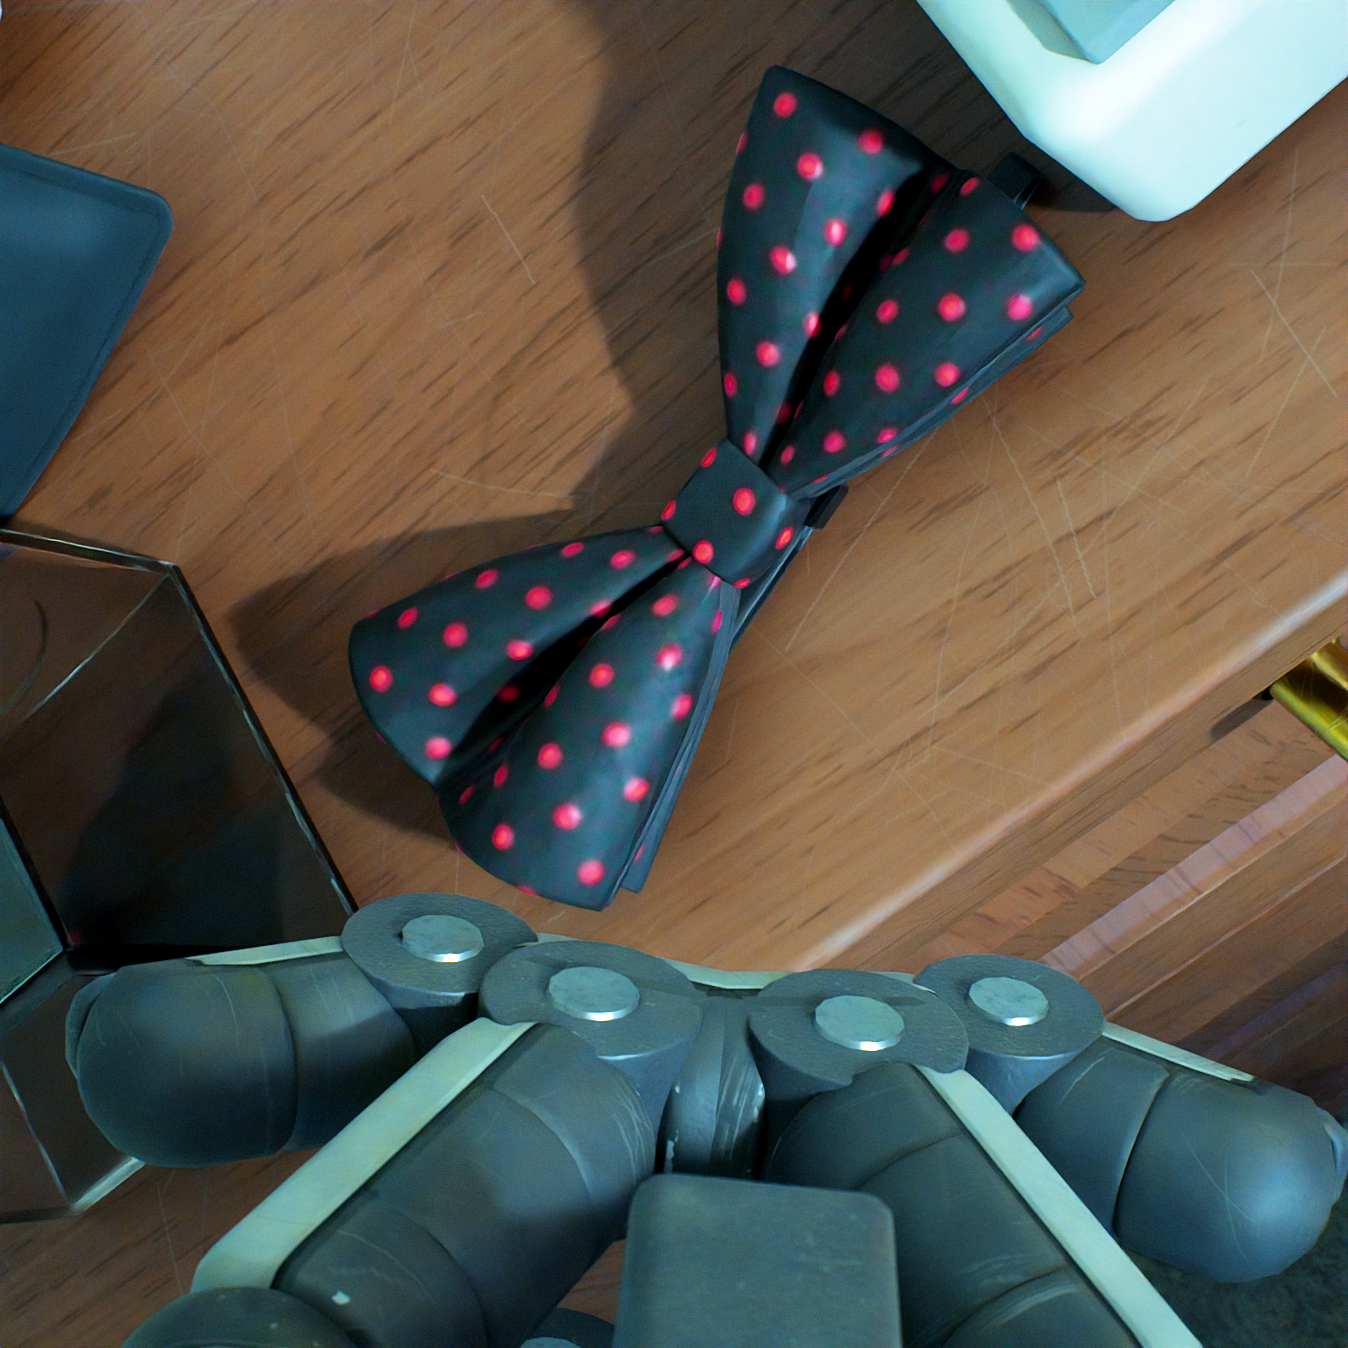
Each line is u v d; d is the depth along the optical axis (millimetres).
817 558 396
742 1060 211
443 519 427
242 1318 173
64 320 449
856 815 390
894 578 390
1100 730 374
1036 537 380
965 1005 220
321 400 440
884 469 392
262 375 446
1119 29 322
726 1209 146
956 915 464
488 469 424
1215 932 605
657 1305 138
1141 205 357
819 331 380
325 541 437
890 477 392
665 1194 146
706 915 400
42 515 466
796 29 405
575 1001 212
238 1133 210
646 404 411
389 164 438
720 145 409
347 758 432
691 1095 211
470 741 403
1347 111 364
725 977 221
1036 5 330
